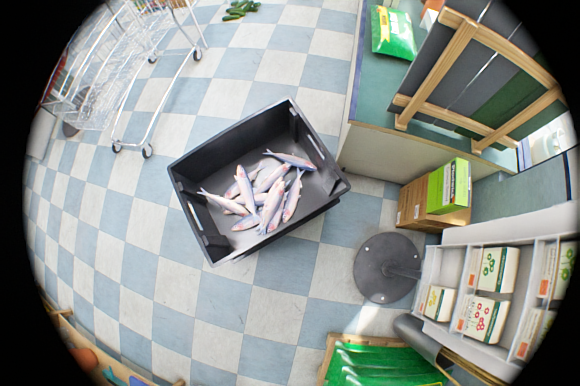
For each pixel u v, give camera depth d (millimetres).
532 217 298
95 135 1506
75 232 1361
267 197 1044
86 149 1486
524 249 306
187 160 913
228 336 1262
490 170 893
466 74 513
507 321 289
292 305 1300
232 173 1131
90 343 1017
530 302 219
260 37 1629
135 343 1225
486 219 920
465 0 294
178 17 1726
